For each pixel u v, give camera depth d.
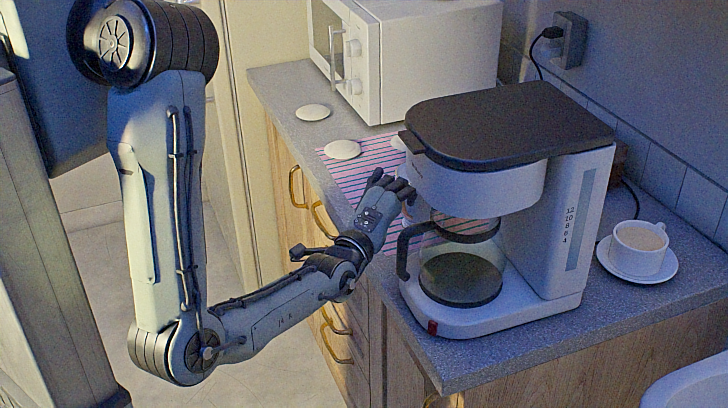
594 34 1.488
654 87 1.355
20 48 0.709
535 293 1.117
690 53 1.248
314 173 1.507
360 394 1.757
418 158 0.979
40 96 0.738
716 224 1.269
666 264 1.217
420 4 1.599
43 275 0.788
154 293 0.756
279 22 1.956
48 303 0.807
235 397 2.144
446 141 0.941
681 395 1.098
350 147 1.564
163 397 2.147
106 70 0.712
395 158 1.551
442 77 1.650
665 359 1.249
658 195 1.400
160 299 0.759
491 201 0.937
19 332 0.799
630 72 1.409
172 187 0.731
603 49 1.472
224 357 0.839
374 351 1.508
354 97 1.698
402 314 1.143
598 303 1.154
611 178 1.414
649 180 1.415
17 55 0.722
